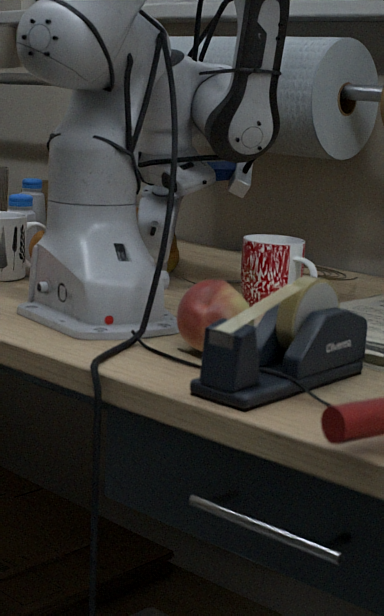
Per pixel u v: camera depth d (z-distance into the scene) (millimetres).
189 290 1038
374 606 825
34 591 1655
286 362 921
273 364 964
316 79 1407
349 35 1594
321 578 861
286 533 829
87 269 1112
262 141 1276
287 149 1511
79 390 985
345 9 1502
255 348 875
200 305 1018
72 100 1204
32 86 2159
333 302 981
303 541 816
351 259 1650
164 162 1332
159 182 1355
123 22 1082
